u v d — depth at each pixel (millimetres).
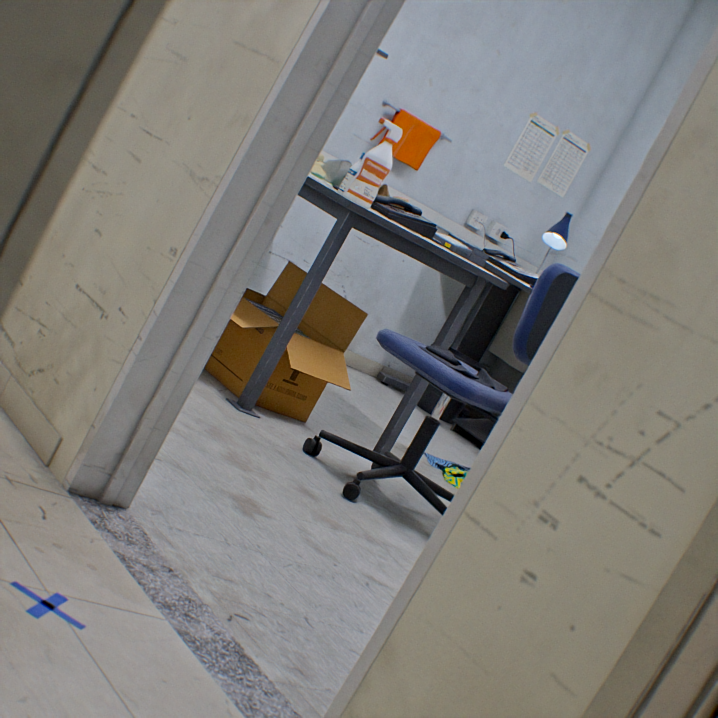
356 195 4207
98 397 2751
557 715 1725
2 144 667
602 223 6705
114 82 687
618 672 1663
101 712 1907
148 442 2792
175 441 3549
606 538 1758
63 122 724
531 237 6732
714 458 1673
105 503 2782
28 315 3077
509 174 6491
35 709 1809
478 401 3914
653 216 1860
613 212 6673
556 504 1835
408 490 4493
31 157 678
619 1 6408
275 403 4544
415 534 3960
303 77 2629
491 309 6649
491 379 4204
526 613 1814
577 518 1802
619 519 1752
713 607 1616
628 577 1713
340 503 3847
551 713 1733
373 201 4486
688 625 1617
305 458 4154
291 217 5943
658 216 1853
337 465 4294
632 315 1837
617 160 6752
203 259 2682
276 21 2700
